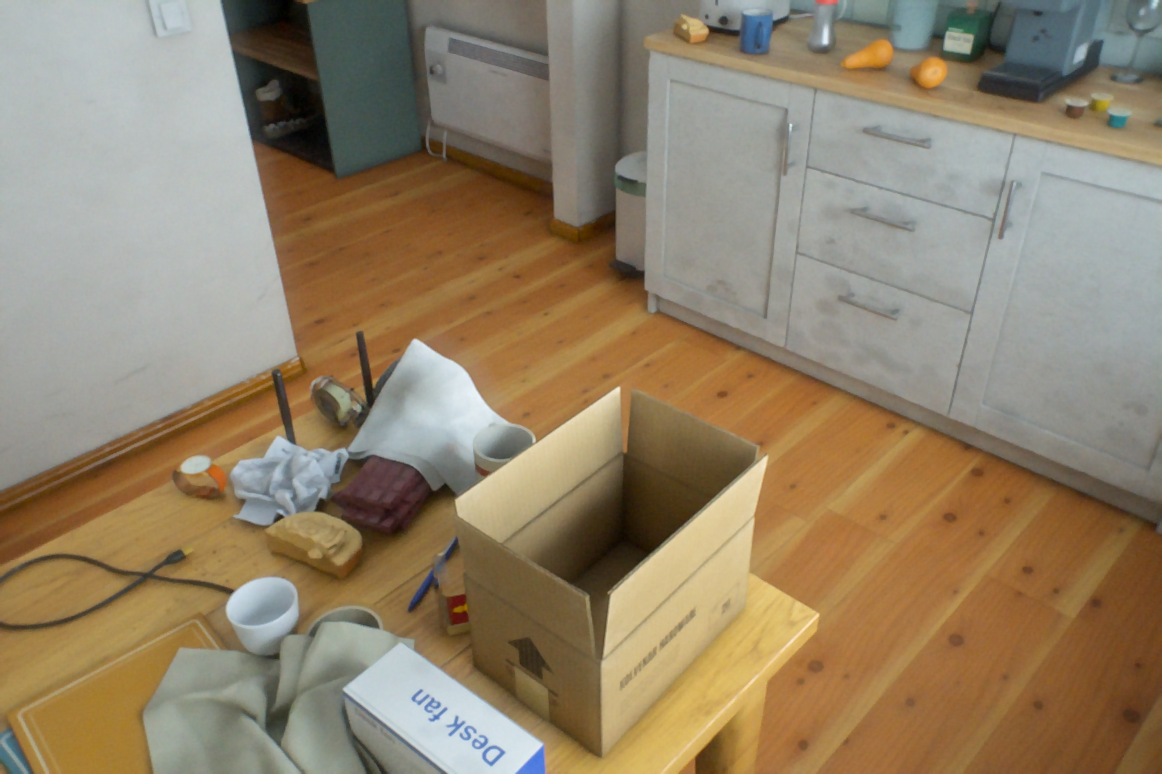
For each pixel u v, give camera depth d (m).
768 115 2.588
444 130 4.363
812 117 2.498
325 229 3.814
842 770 1.836
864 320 2.639
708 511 0.972
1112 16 2.376
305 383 2.930
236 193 2.605
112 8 2.222
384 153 4.354
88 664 1.126
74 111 2.244
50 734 1.039
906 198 2.405
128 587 1.214
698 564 1.020
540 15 3.670
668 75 2.751
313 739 0.975
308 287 3.426
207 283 2.642
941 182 2.326
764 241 2.770
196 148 2.481
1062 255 2.211
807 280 2.714
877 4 2.755
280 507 1.337
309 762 0.963
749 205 2.754
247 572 1.240
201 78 2.424
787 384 2.886
